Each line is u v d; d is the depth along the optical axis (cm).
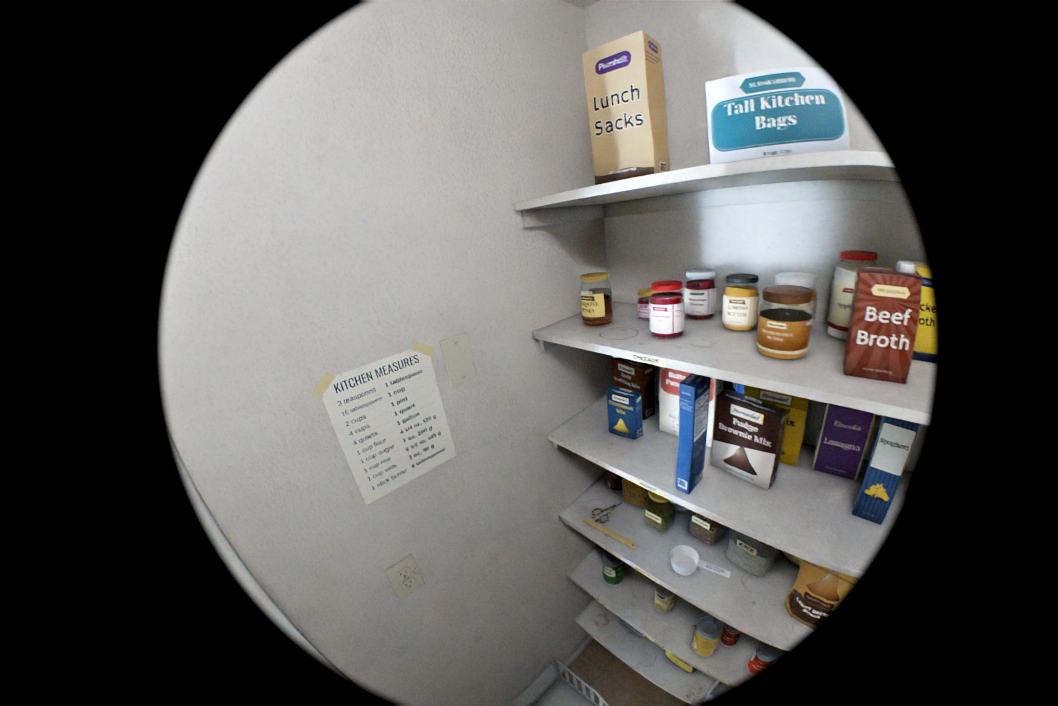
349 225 55.8
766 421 64.6
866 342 44.1
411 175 61.6
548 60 78.4
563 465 108.4
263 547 51.9
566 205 82.7
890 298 40.3
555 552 113.5
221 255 43.4
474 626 92.0
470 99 66.7
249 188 44.4
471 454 82.1
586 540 126.3
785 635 62.3
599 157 66.9
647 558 90.5
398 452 68.7
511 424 89.7
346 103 51.3
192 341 42.2
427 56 58.6
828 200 61.6
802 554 53.1
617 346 71.3
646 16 72.5
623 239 100.2
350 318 58.6
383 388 64.7
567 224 92.3
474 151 69.7
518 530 98.4
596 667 134.2
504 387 86.0
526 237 83.2
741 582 78.6
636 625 99.6
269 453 51.9
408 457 70.4
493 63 68.5
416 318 67.2
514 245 81.1
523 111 76.2
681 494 71.4
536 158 81.3
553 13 76.5
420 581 76.2
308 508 57.4
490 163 72.8
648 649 115.8
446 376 74.0
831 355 54.2
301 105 46.6
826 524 56.8
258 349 49.1
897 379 42.2
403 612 74.5
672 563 85.2
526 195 81.1
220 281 43.9
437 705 85.9
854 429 62.4
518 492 95.8
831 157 35.5
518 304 84.9
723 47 64.2
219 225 42.4
